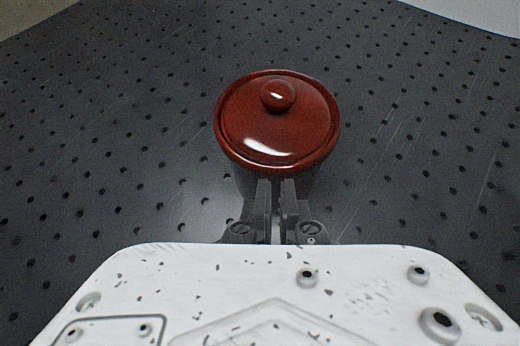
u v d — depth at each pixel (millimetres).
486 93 430
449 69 462
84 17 618
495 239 311
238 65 490
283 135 217
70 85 493
